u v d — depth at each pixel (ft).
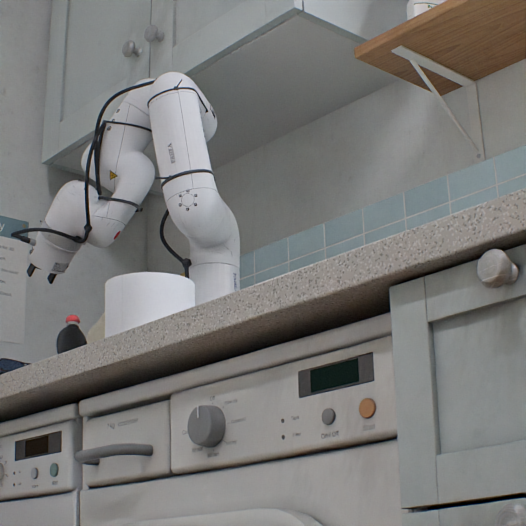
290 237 6.748
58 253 5.792
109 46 6.956
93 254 7.665
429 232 3.167
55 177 7.605
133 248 7.925
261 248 6.947
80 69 7.208
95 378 4.632
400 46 5.413
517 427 2.897
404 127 6.188
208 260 5.362
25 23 7.752
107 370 4.477
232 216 5.442
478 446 2.988
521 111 5.537
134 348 4.246
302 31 5.711
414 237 3.210
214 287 5.317
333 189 6.559
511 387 2.941
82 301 7.497
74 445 4.808
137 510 4.324
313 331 3.916
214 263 5.356
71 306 7.424
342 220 6.413
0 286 7.063
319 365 3.630
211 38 6.002
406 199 6.040
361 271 3.356
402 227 6.025
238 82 6.270
